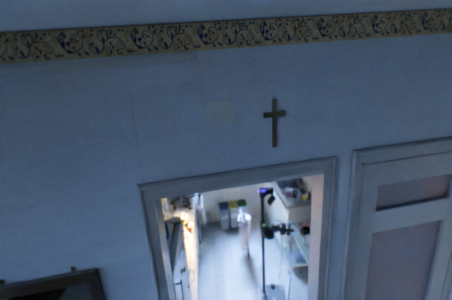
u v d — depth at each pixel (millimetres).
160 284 1185
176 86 970
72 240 1062
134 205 1069
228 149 1077
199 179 1067
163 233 1201
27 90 885
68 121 935
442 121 1235
